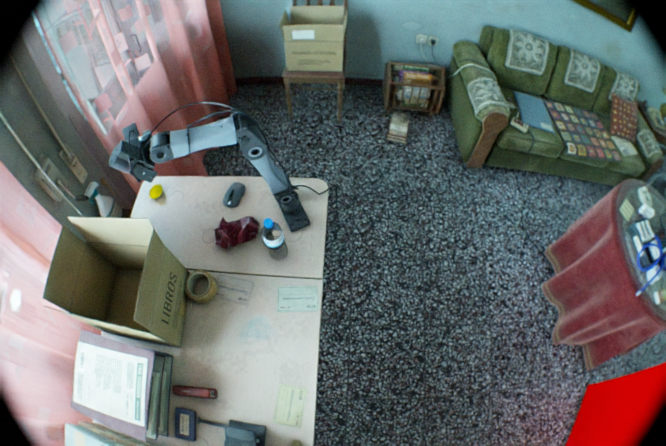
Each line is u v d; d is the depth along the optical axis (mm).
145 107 1427
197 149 802
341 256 1963
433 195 2172
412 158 2316
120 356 809
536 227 2071
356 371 1655
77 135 1092
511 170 2300
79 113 1077
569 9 1656
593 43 1845
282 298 1073
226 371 954
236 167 2263
